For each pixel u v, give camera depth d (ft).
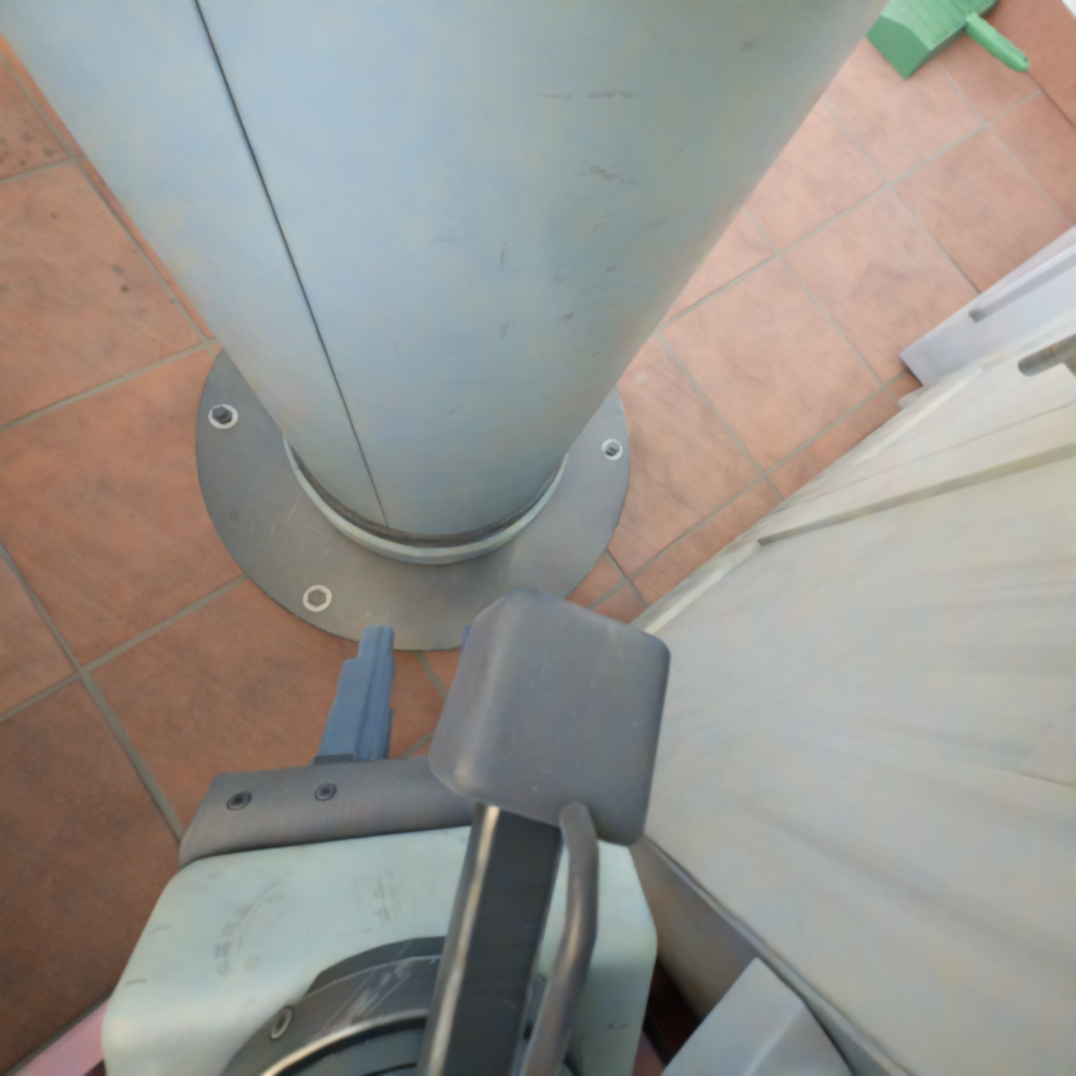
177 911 0.346
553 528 2.076
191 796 1.799
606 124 0.382
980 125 3.318
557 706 0.207
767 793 0.624
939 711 0.618
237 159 0.422
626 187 0.444
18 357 1.994
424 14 0.307
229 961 0.324
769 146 0.521
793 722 0.770
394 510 1.407
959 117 3.298
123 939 1.690
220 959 0.325
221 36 0.336
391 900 0.359
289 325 0.639
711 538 2.377
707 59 0.364
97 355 2.046
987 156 3.261
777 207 2.886
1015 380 1.754
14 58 2.244
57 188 2.158
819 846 0.515
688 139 0.425
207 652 1.895
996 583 0.778
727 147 0.462
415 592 1.917
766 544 1.806
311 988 0.319
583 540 2.089
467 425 0.847
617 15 0.318
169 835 1.763
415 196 0.420
